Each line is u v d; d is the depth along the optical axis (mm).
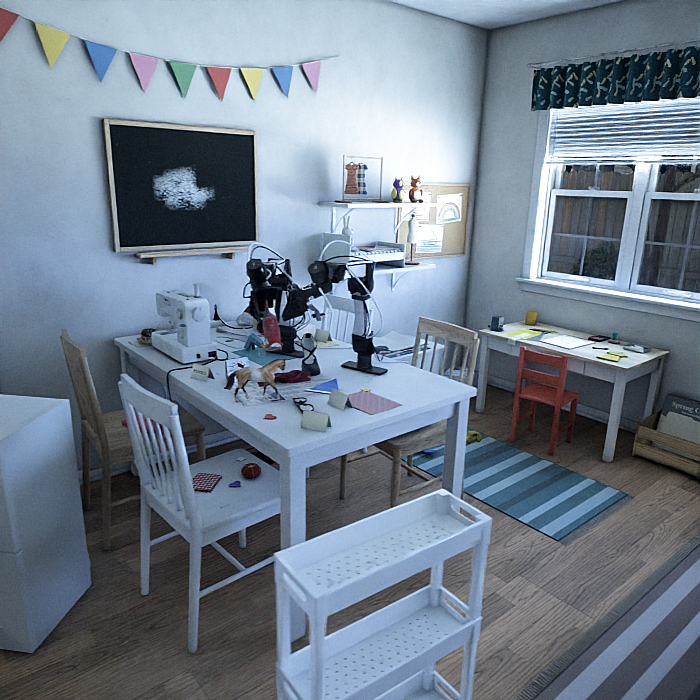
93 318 2812
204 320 2487
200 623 2048
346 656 1187
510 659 1925
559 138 3819
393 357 3630
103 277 2797
